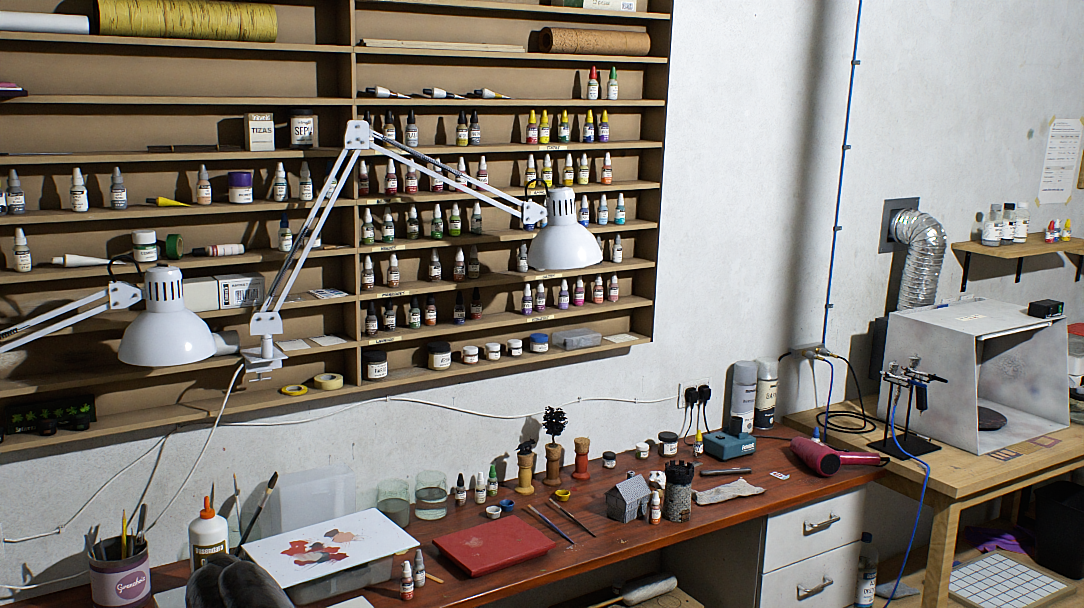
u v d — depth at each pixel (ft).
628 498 7.147
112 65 5.602
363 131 5.963
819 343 9.594
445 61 6.741
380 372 6.760
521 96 7.140
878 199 9.688
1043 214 11.389
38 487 5.910
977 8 9.864
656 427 8.691
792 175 8.934
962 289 10.812
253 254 6.114
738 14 8.141
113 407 6.028
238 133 6.074
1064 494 11.132
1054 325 9.457
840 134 9.168
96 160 5.443
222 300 6.027
